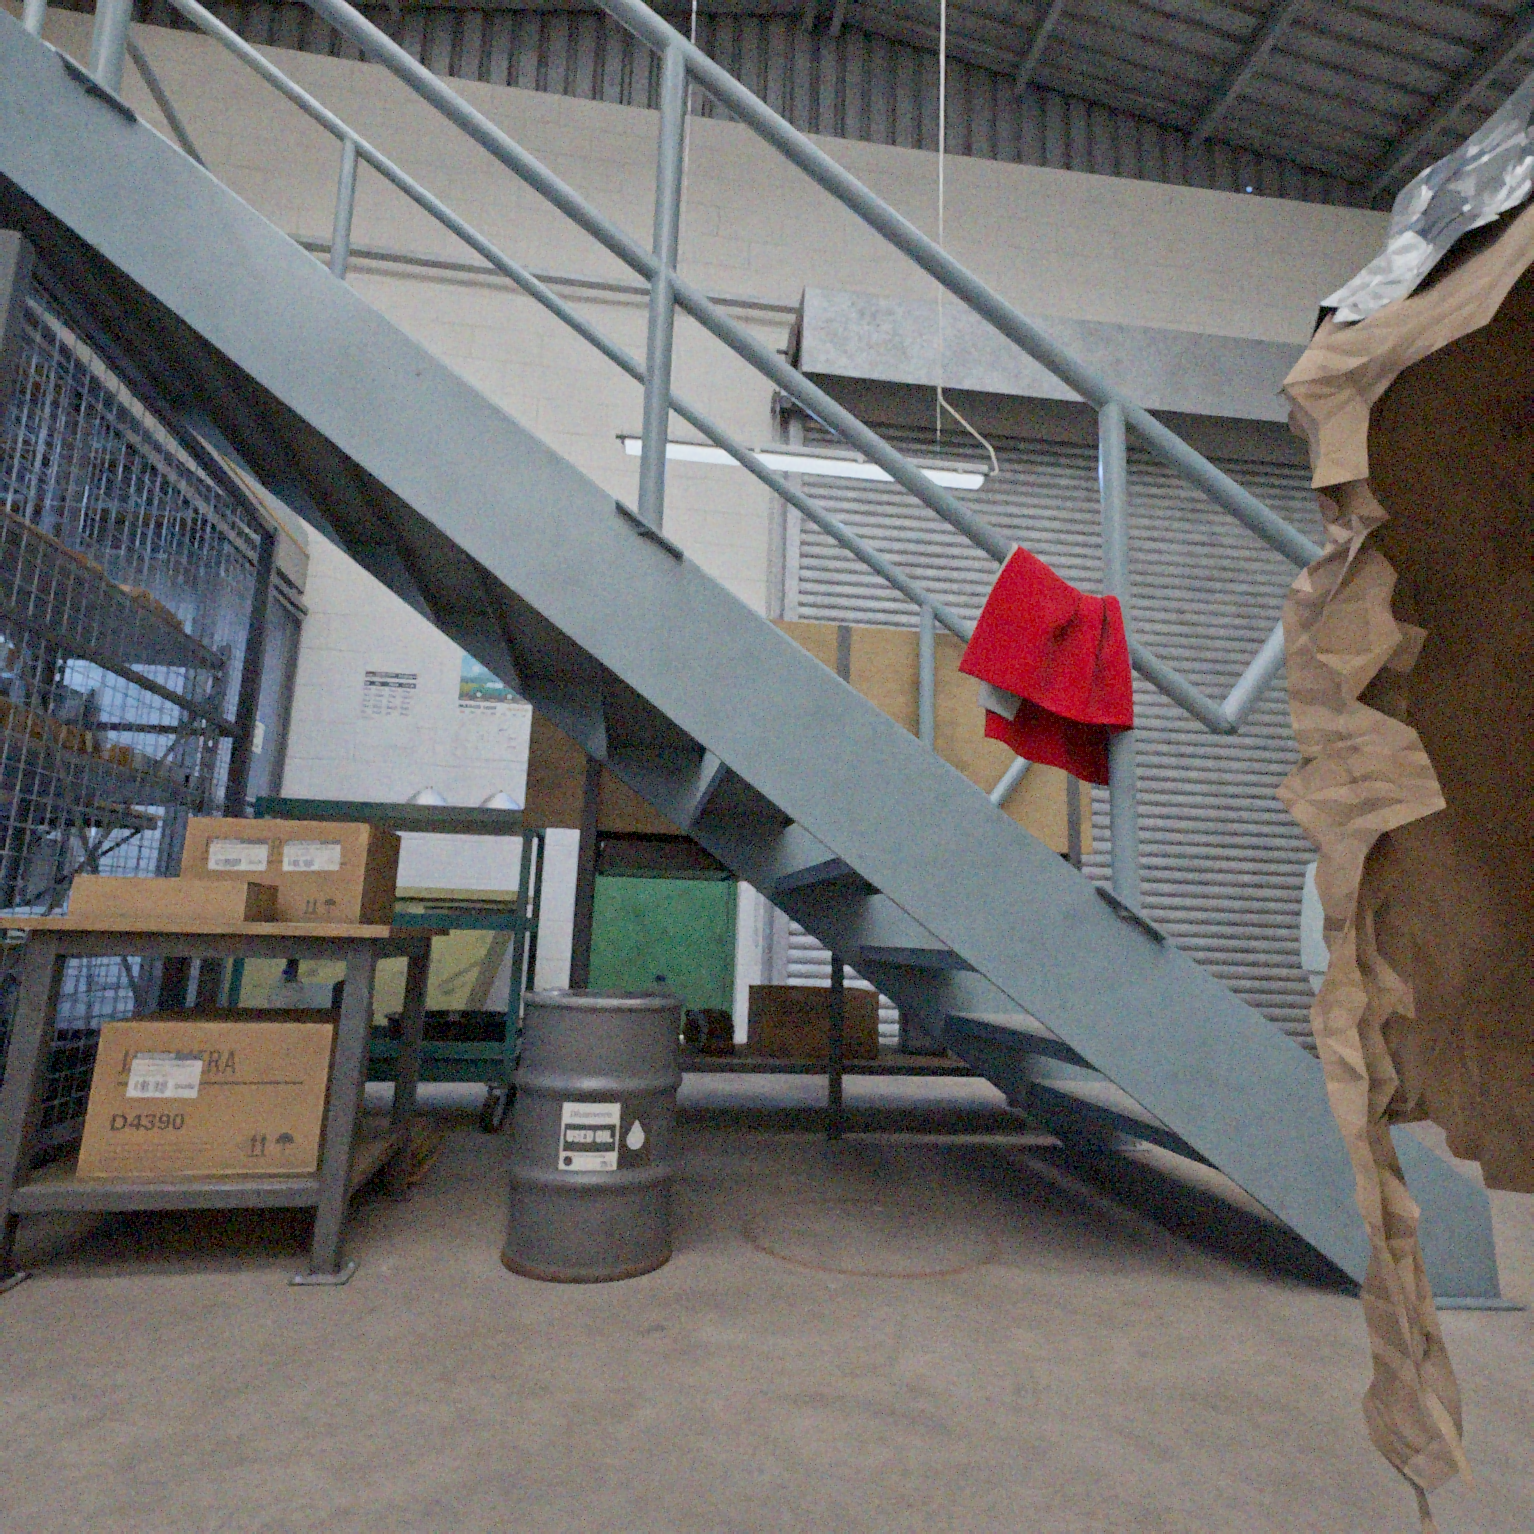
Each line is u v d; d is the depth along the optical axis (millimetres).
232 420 2496
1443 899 357
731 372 5917
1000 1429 1160
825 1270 1678
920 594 3013
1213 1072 1686
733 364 5928
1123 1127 2276
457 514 1668
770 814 2765
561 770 2837
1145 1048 1676
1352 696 324
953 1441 1127
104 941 1612
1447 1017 356
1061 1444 1132
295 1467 1037
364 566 2781
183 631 2280
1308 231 6705
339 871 1936
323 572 5353
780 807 1659
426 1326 1397
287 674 5168
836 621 5658
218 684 2578
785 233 6135
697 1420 1152
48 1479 1014
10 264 1615
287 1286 1539
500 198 5896
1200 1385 1302
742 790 2330
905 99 6503
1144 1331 1473
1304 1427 1204
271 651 5093
